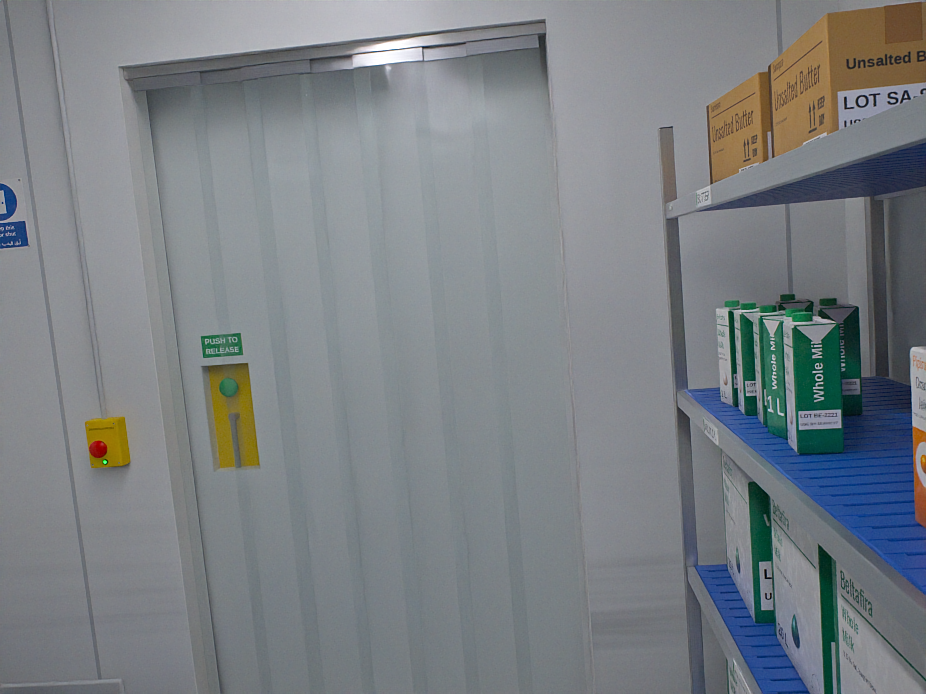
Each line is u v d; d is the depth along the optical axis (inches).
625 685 91.02
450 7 84.32
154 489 92.78
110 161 88.93
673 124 83.89
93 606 94.99
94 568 94.44
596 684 91.27
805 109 47.29
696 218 84.76
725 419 61.17
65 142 87.78
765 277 84.88
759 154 57.29
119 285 90.41
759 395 58.50
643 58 83.39
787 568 57.19
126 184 89.07
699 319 85.89
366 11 85.02
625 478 88.40
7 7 87.87
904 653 38.93
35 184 89.87
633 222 85.30
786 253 84.45
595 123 84.48
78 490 93.52
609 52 83.59
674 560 88.99
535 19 83.65
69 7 87.40
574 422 89.40
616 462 88.28
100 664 95.75
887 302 75.22
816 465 46.76
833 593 47.71
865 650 43.63
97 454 89.11
